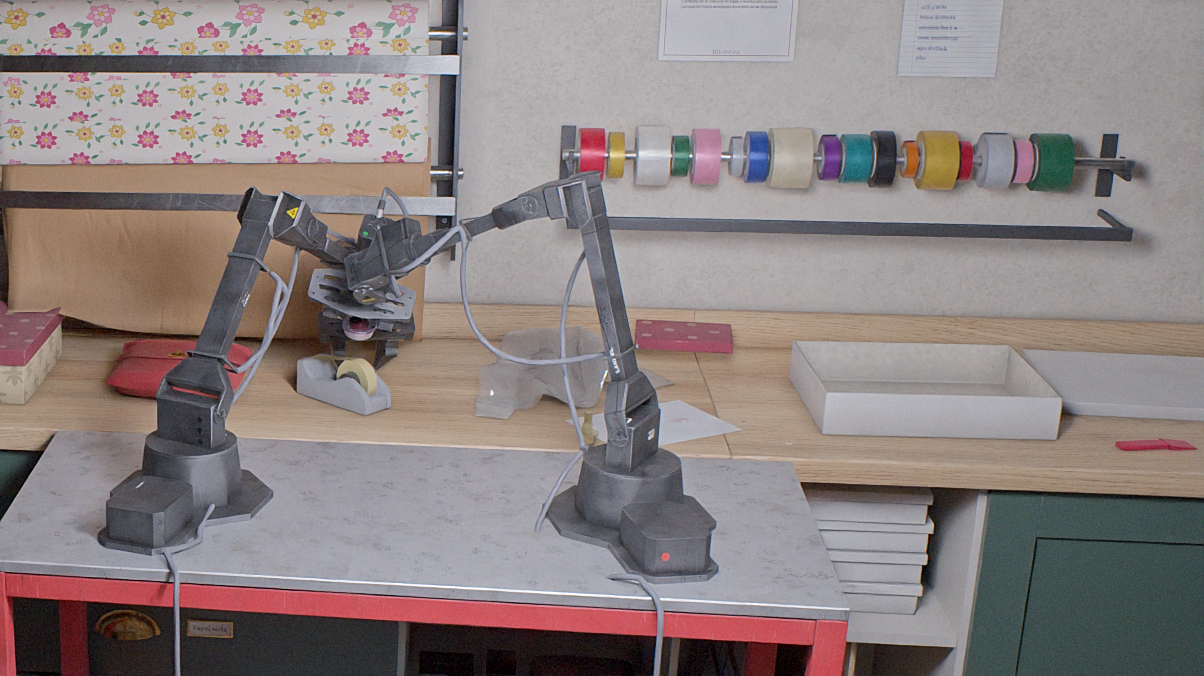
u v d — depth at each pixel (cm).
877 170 284.0
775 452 262.8
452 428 276.3
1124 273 293.5
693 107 298.8
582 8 297.3
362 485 254.8
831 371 290.1
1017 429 263.6
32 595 236.0
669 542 221.3
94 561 233.9
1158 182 288.0
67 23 300.3
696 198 303.3
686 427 273.3
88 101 300.5
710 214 303.7
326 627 285.3
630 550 227.8
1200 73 281.7
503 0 299.3
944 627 271.7
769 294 306.0
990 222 295.2
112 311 312.8
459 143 308.1
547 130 304.6
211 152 298.4
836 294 303.8
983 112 290.1
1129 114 285.7
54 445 273.3
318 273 268.4
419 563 230.1
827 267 302.7
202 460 244.6
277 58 292.0
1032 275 296.5
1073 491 254.1
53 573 234.2
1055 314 297.7
